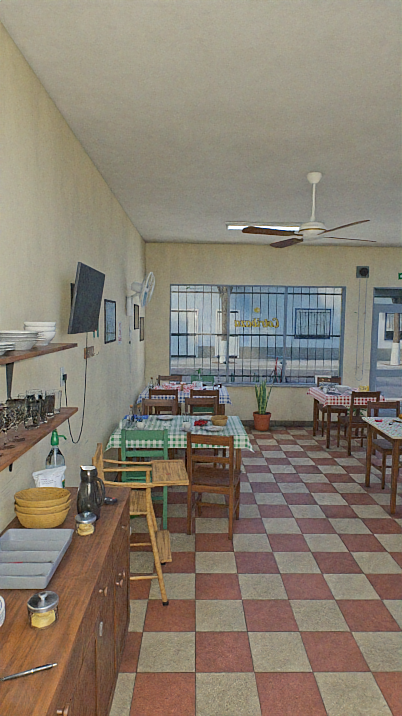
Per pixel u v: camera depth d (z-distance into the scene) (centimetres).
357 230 611.3
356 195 440.7
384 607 284.9
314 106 258.5
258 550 353.1
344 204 475.5
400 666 236.4
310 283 745.3
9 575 159.2
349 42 198.6
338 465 563.3
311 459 585.8
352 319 751.9
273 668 233.8
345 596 295.7
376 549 357.1
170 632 259.6
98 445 305.1
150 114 271.6
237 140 309.2
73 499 226.8
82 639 141.7
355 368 759.3
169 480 285.6
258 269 741.6
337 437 641.6
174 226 601.8
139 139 309.9
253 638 255.6
